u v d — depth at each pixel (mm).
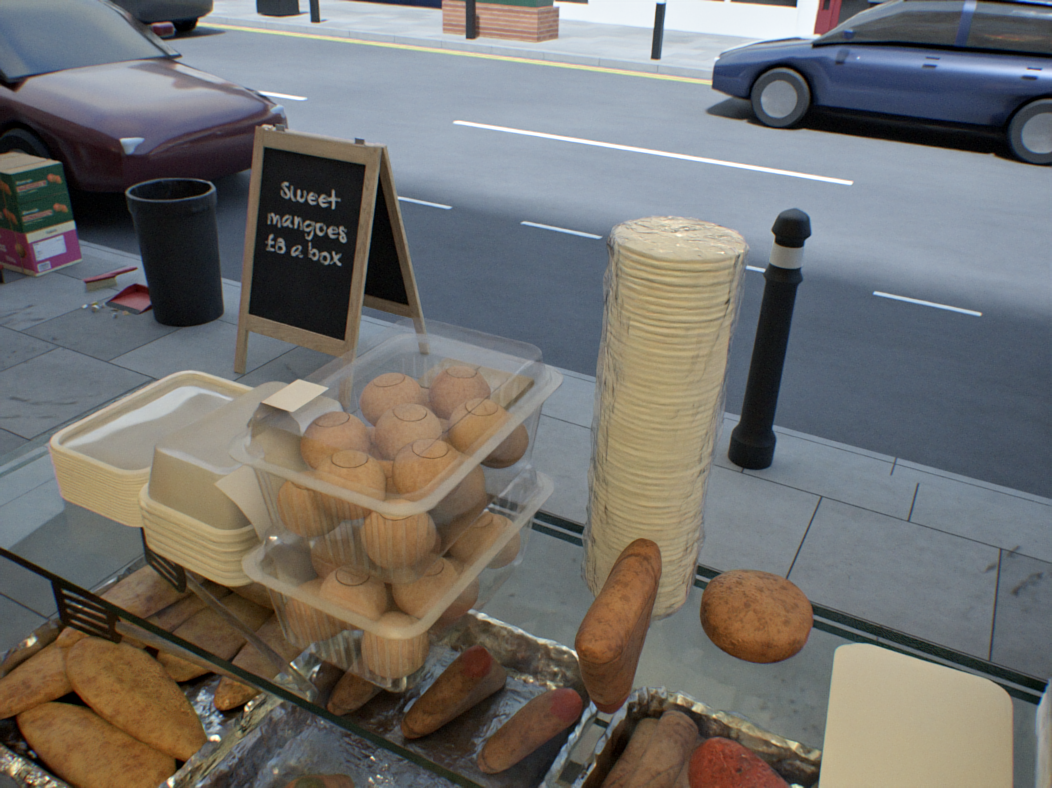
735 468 3379
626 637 521
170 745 767
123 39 6517
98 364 3926
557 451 3437
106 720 796
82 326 4267
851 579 2828
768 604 636
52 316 4355
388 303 4033
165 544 704
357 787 765
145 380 3812
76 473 753
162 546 708
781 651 623
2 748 736
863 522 3102
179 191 4332
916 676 618
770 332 3142
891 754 558
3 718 792
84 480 751
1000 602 2755
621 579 554
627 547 591
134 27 6684
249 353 4079
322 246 3607
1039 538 3057
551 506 3116
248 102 6284
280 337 3761
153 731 772
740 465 3387
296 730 801
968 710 592
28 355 3977
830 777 541
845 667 623
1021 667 2511
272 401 556
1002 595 2784
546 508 3105
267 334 3789
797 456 3472
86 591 678
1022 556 2964
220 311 4417
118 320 4343
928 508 3192
